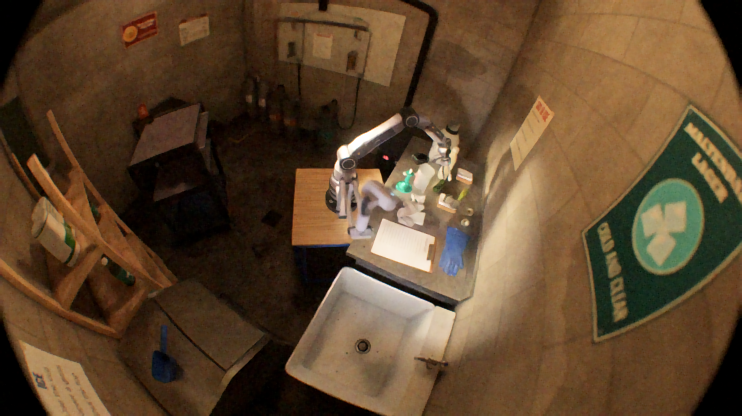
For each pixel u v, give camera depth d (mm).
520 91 1215
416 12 1533
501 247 836
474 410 411
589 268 330
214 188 1424
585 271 341
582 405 148
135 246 1022
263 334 778
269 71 2590
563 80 650
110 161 1259
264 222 2020
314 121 2753
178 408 342
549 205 600
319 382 747
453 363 699
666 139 149
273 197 2224
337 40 1990
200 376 464
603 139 381
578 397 170
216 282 1547
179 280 1444
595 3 318
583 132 485
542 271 509
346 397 677
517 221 789
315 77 2442
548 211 595
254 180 2320
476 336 672
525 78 1162
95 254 354
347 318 1133
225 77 2413
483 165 1540
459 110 2076
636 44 183
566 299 364
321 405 1133
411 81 2000
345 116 2703
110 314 462
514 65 1502
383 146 2248
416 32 1681
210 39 1818
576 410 152
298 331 1474
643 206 212
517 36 1306
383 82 2179
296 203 1279
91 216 405
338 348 1016
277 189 2300
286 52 2280
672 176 136
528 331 437
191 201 1761
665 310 92
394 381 829
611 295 234
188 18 1346
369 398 819
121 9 531
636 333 134
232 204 2067
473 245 1116
